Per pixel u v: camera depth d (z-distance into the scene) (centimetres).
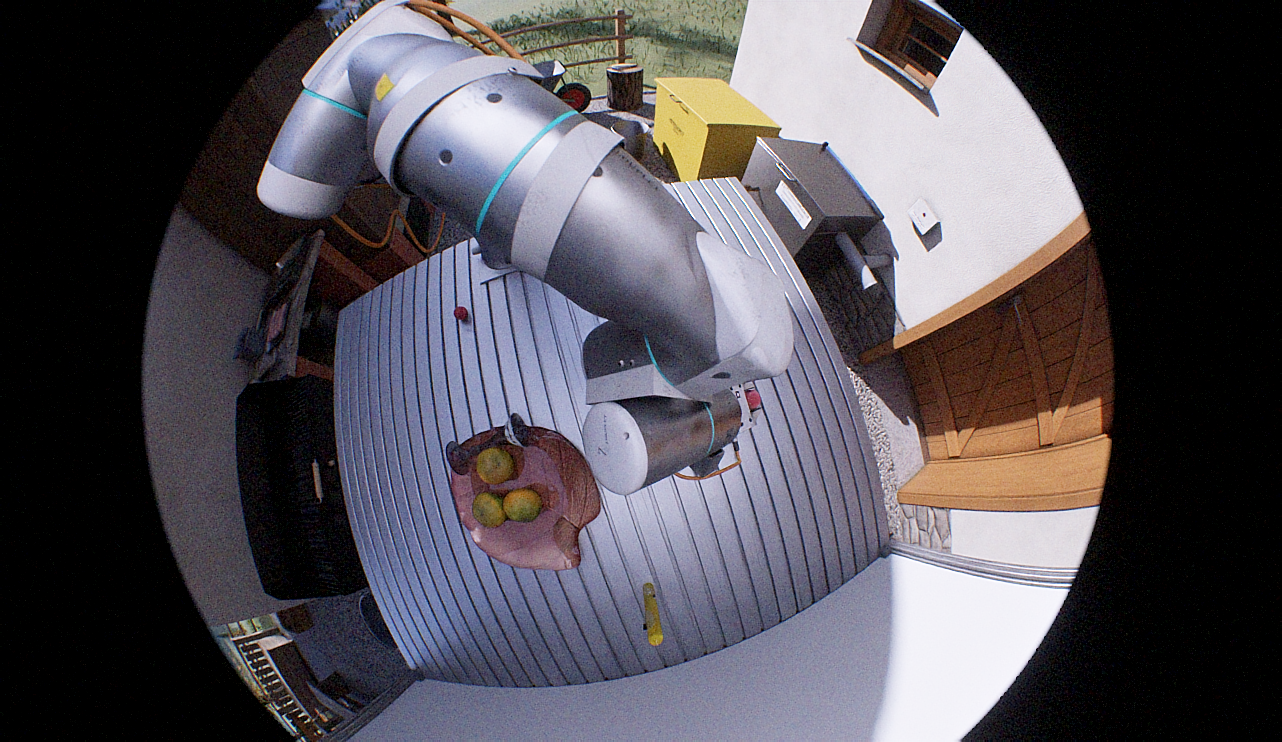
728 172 154.6
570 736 27.7
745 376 19.9
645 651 49.2
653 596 47.2
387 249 119.0
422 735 18.4
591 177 12.3
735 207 76.5
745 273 17.2
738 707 28.6
